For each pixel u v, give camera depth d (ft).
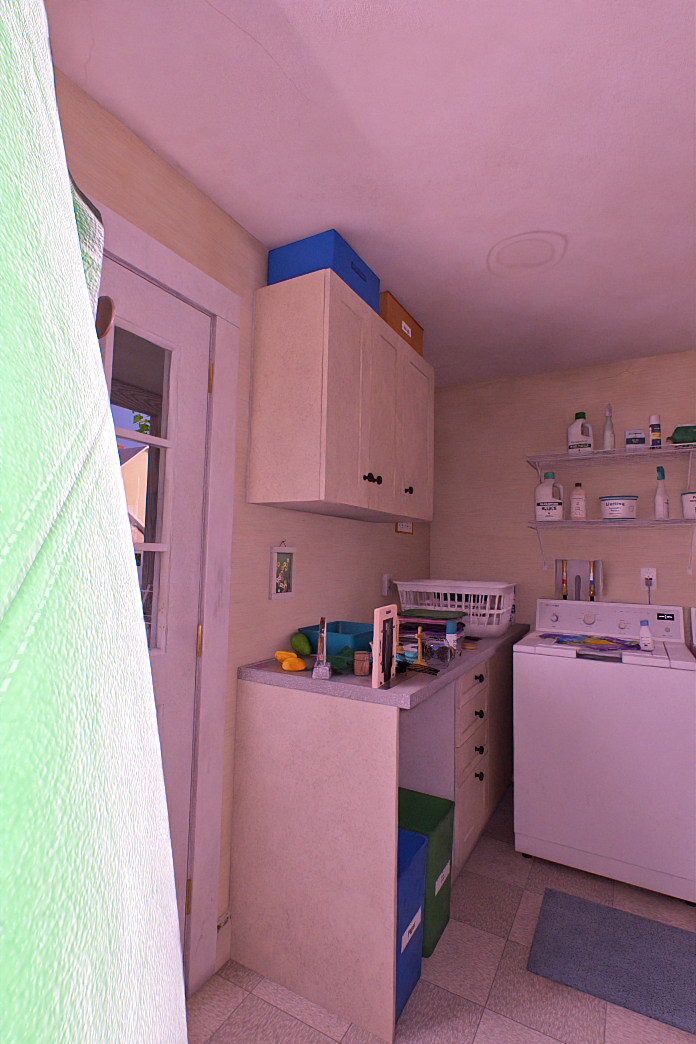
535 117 4.300
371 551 8.514
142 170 4.625
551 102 4.156
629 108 4.196
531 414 10.155
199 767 5.008
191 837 4.967
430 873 5.411
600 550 9.367
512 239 5.942
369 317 6.236
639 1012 4.777
